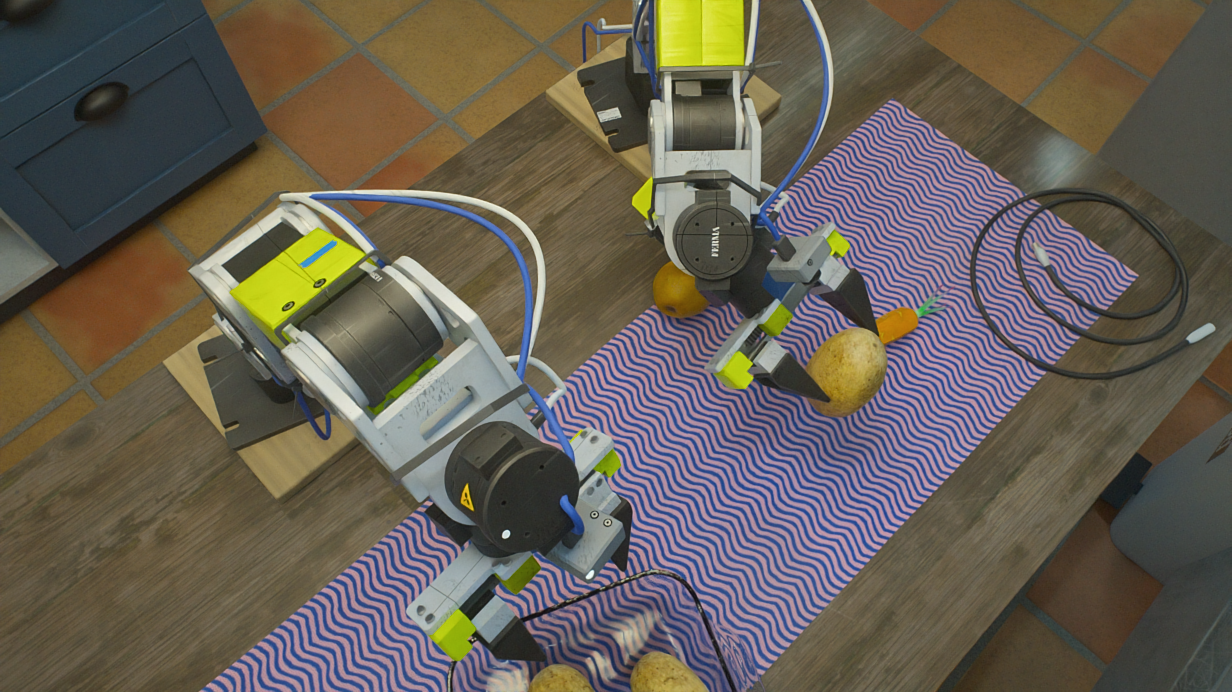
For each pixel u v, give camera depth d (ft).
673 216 2.308
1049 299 3.315
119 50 5.122
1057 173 3.567
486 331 1.522
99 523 2.923
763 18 3.914
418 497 1.532
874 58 3.820
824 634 2.793
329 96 6.893
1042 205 3.474
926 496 2.984
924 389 3.152
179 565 2.867
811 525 2.938
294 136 6.723
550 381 3.156
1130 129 5.792
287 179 6.553
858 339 2.446
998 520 2.955
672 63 2.346
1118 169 5.984
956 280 3.346
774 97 3.649
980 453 3.055
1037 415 3.118
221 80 5.754
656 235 2.427
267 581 2.847
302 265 1.753
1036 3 7.382
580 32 7.202
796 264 2.218
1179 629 4.262
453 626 1.761
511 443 1.465
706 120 2.325
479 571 1.819
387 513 2.945
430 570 2.863
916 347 3.224
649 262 3.372
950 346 3.224
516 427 1.594
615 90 3.619
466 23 7.234
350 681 2.717
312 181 6.548
